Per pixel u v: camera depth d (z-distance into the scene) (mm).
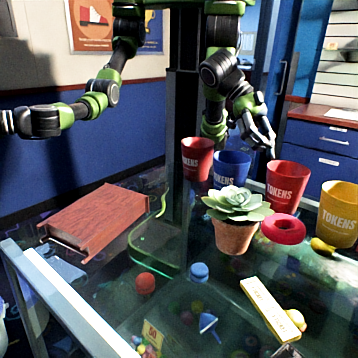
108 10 2117
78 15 1952
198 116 1319
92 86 957
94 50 2125
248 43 7730
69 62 2008
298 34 2012
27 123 664
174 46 1261
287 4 1979
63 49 1947
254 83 4303
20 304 566
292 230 523
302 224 542
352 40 1782
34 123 675
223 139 951
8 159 1871
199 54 1213
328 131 1626
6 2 1606
